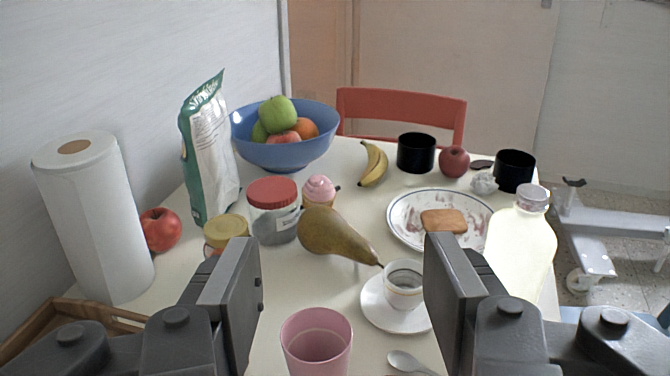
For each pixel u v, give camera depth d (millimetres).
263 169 920
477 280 94
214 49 936
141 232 600
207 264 111
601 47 1950
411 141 953
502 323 77
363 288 609
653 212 2111
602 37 1927
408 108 1233
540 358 67
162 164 827
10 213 520
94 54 616
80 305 531
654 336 70
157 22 740
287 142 853
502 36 1948
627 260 1795
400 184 875
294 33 2341
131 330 532
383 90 1223
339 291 625
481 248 682
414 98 1213
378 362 522
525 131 2151
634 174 2208
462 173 866
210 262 113
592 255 1599
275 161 830
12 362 66
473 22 1949
